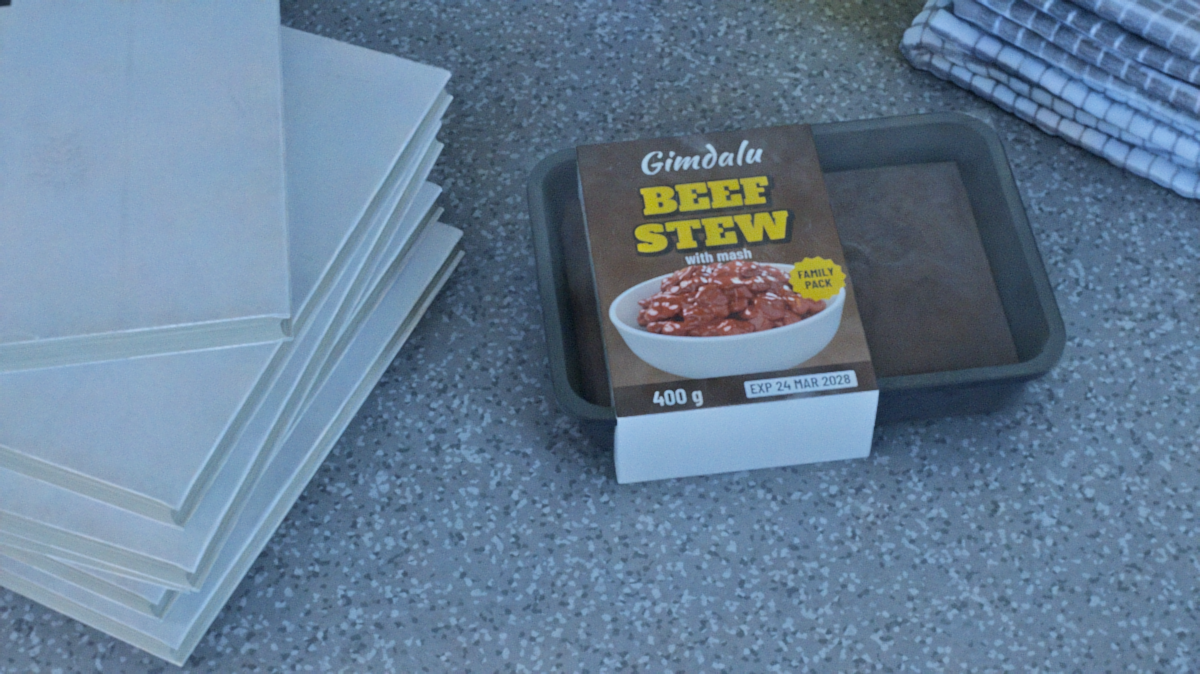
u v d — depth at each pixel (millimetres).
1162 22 776
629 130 848
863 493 730
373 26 892
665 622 697
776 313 729
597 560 714
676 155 780
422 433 751
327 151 720
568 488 734
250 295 658
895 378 711
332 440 747
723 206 763
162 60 730
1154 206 815
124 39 737
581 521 724
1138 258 798
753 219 759
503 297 792
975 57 844
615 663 688
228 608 704
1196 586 702
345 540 721
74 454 637
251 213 681
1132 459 737
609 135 847
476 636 695
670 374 713
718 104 857
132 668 690
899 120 791
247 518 710
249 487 662
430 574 712
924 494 729
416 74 744
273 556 718
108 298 659
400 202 739
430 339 779
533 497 731
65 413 648
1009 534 717
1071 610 697
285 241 673
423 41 886
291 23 895
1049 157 834
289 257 686
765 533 720
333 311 692
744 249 749
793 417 713
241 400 650
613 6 897
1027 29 821
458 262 802
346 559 716
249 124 708
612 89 864
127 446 639
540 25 891
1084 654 686
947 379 710
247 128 707
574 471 738
